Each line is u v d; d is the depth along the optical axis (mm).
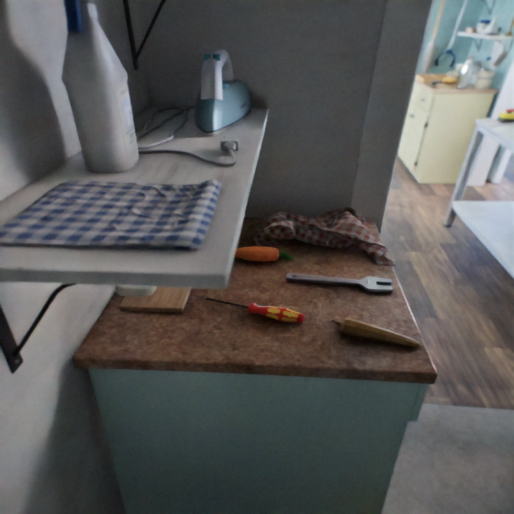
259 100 1100
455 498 1413
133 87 989
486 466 1509
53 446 721
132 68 980
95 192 564
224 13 1001
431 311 2257
